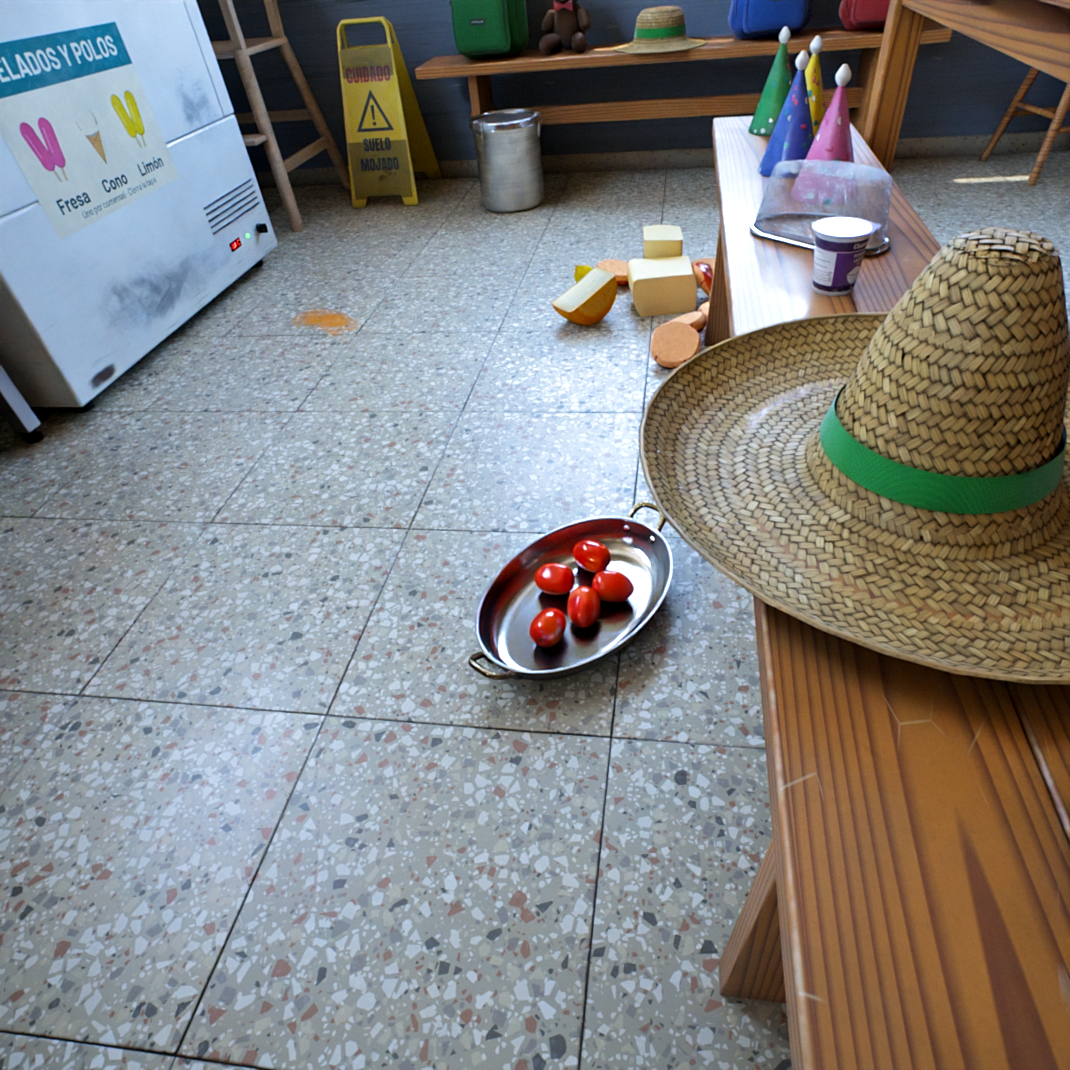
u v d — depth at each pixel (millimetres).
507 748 924
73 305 1594
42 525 1369
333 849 838
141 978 748
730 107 2549
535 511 1284
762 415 647
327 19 2702
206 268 2041
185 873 829
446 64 2505
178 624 1138
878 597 473
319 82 2853
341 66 2589
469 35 2416
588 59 2400
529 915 767
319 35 2741
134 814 891
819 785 377
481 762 912
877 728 400
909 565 490
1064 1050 286
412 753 929
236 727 979
